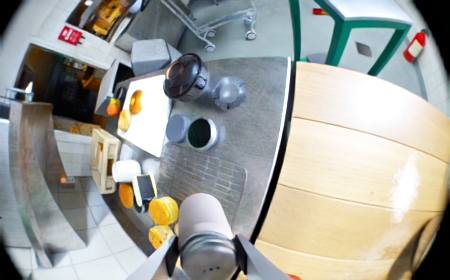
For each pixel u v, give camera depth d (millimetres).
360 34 641
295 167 214
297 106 223
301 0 967
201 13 1766
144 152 424
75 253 166
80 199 409
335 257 138
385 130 128
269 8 1180
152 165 395
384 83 125
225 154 283
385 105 127
